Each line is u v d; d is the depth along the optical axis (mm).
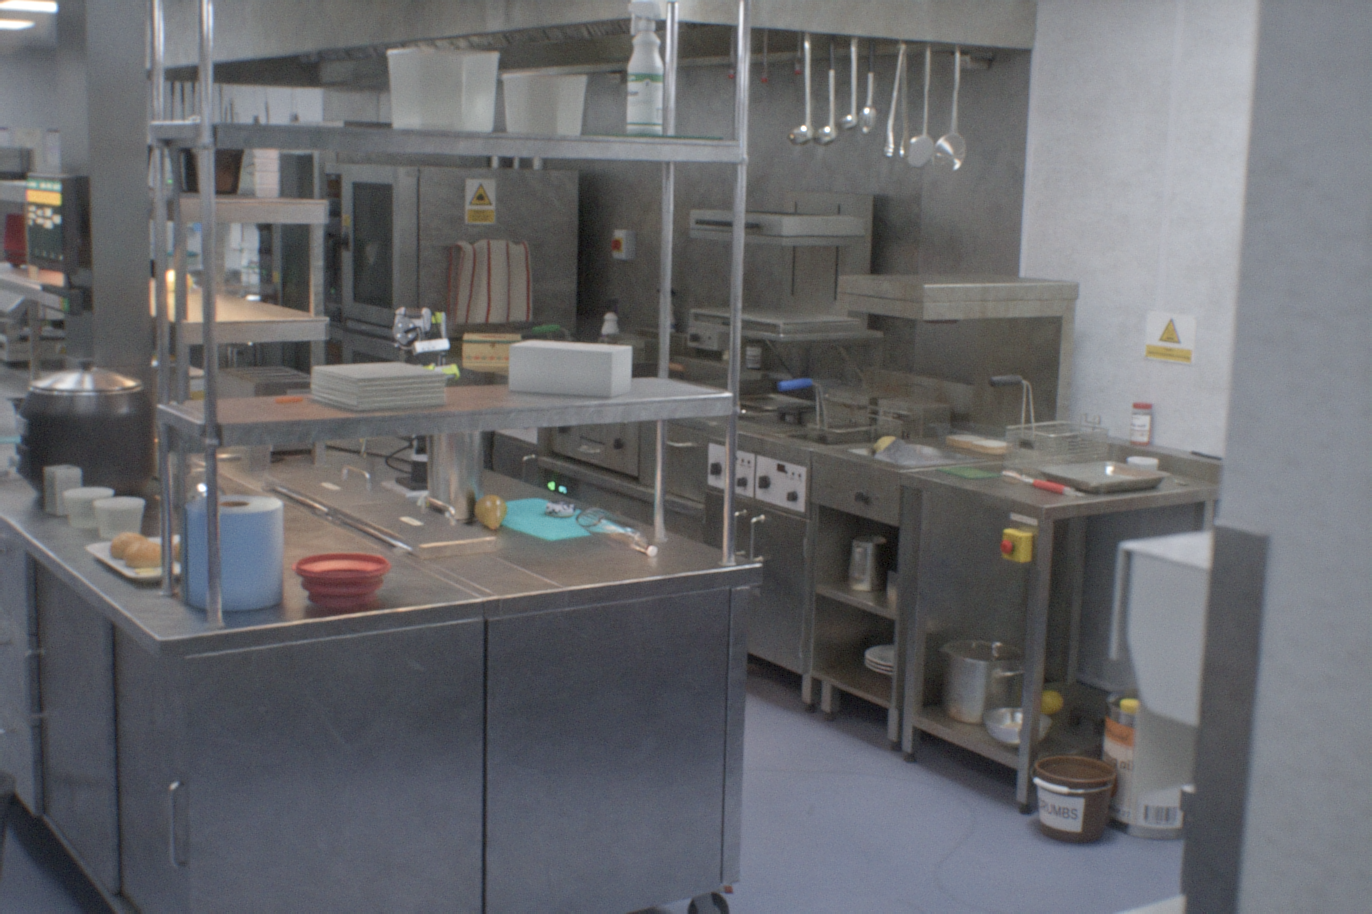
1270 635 1452
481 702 3627
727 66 7342
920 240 6406
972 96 6123
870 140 6600
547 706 3722
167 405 3471
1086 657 5852
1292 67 1396
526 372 3812
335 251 8226
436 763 3590
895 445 5643
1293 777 1442
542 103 8681
